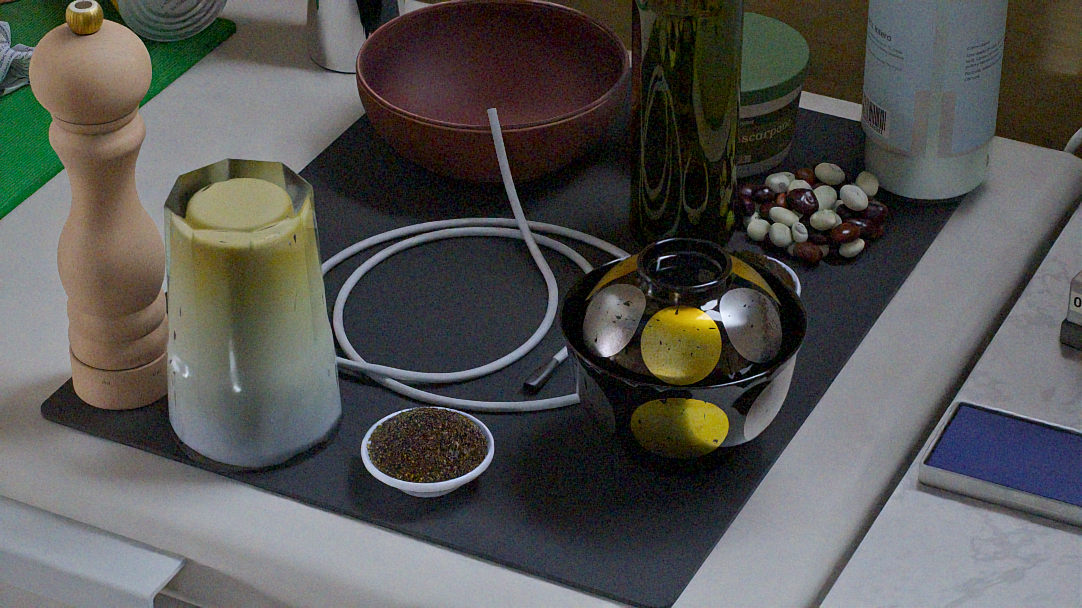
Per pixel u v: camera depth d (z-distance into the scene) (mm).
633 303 1313
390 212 1566
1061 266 1467
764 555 1313
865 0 1767
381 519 1332
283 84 1699
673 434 1312
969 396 1369
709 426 1309
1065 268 1465
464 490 1350
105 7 1778
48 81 1303
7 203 1578
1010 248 1539
